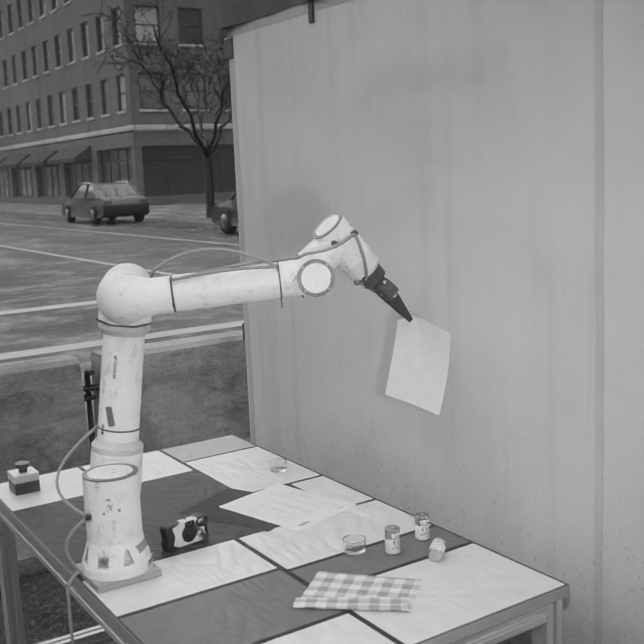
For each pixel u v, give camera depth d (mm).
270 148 2893
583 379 1943
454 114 2176
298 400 2941
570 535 2028
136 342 2049
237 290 1923
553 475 2052
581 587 2017
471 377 2236
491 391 2182
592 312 1900
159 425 4205
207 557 2079
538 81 1946
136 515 1970
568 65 1867
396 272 2433
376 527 2210
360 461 2683
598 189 1845
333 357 2739
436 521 2416
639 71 1728
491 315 2154
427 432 2406
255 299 1948
